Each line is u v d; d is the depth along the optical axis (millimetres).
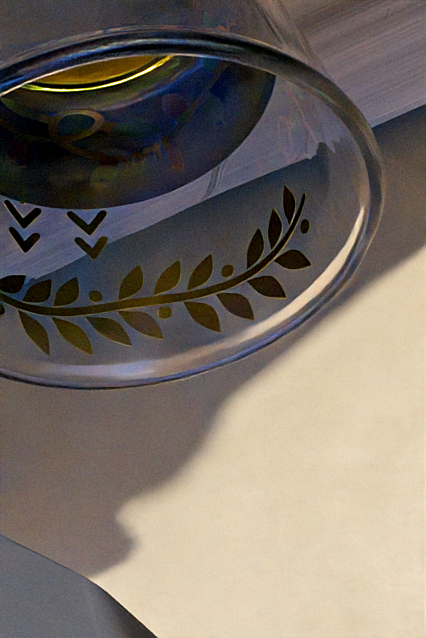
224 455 215
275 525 205
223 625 199
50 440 231
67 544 218
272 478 210
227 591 202
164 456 220
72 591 80
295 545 202
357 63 210
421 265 220
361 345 216
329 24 203
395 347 214
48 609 75
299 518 204
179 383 227
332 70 210
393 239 225
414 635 187
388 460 203
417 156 233
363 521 199
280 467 210
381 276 222
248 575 202
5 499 228
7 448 234
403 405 207
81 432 230
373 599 192
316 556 199
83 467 225
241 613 199
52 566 82
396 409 207
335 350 218
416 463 201
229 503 210
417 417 205
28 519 224
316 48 206
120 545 214
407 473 201
